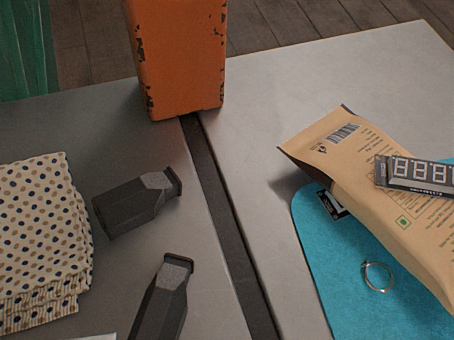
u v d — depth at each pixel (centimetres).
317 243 28.4
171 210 29.8
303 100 36.6
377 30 42.7
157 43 27.6
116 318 25.3
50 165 29.0
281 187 31.2
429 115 36.1
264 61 39.3
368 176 27.4
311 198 30.4
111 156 32.3
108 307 25.7
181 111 34.1
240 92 36.8
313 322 25.6
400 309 26.0
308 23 171.4
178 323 23.3
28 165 28.7
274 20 171.7
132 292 26.3
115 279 26.7
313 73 38.6
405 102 36.9
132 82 37.1
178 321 23.3
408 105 36.7
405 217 25.7
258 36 165.3
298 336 25.1
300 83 37.8
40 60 115.4
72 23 165.7
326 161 28.4
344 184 27.3
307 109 36.0
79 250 26.0
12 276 24.9
